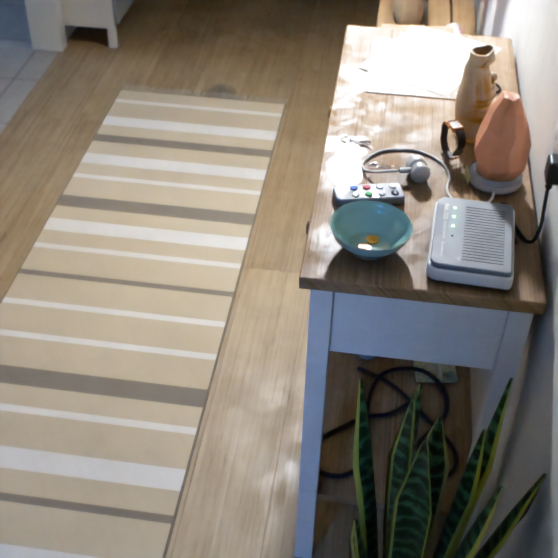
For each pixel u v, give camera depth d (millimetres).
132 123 3304
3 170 3063
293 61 3711
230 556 1946
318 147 3210
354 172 1645
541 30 1766
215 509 2037
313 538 1913
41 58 3691
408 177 1635
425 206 1568
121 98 3443
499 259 1399
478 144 1565
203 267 2682
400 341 1503
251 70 3645
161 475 2101
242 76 3605
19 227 2822
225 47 3797
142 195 2958
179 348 2421
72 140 3217
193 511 2032
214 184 3014
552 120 1557
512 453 1595
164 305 2551
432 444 1461
